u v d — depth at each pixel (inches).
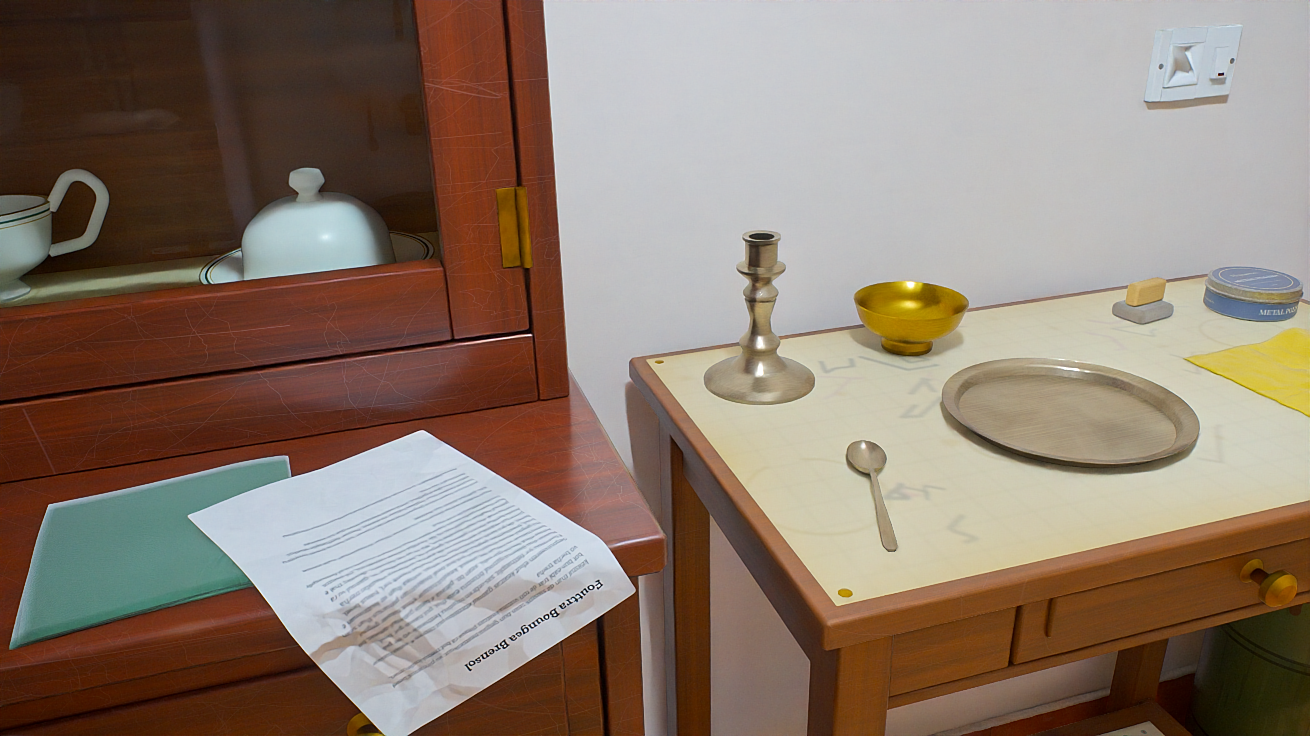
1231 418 32.19
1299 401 33.06
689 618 41.43
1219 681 51.24
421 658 19.30
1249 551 28.69
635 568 20.10
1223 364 35.93
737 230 38.81
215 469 22.86
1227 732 51.29
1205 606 29.32
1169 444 30.52
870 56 37.62
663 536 20.20
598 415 40.19
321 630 18.42
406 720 19.82
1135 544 25.90
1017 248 43.01
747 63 36.33
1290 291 39.20
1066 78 40.46
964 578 24.79
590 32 34.29
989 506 27.80
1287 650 47.60
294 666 19.59
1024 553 25.67
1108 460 29.06
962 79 39.11
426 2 21.45
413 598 18.80
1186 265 46.15
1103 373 34.75
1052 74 40.20
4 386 21.97
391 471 22.73
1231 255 46.72
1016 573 24.91
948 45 38.38
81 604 18.26
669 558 40.55
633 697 22.46
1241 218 46.02
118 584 18.79
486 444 23.85
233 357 23.19
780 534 26.86
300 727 19.94
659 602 44.80
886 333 36.83
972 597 24.39
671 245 38.24
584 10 33.95
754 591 46.18
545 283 24.72
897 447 31.12
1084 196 42.97
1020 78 39.84
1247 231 46.43
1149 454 29.99
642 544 19.98
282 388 23.81
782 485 29.22
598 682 22.01
